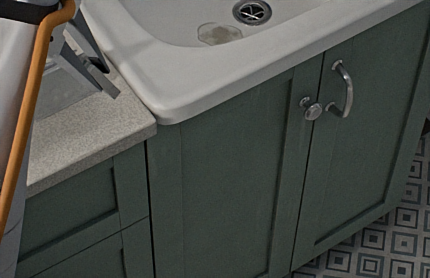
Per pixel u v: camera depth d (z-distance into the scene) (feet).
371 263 6.632
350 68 4.894
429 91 5.614
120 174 4.214
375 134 5.611
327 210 5.928
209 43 4.900
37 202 3.976
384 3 4.467
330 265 6.613
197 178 4.696
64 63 3.231
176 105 4.003
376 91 5.247
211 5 5.090
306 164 5.283
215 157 4.666
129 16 4.376
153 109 4.010
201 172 4.681
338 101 4.994
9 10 1.566
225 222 5.194
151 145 4.210
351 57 4.825
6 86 1.644
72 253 4.412
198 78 4.126
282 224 5.595
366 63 4.964
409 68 5.310
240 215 5.246
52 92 3.956
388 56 5.062
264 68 4.186
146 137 4.013
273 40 4.298
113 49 4.201
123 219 4.482
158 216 4.660
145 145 4.206
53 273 4.429
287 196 5.382
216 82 4.092
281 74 4.475
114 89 3.479
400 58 5.162
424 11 4.978
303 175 5.326
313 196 5.595
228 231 5.290
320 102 4.883
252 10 5.131
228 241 5.375
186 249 5.132
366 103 5.269
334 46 4.598
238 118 4.554
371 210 6.327
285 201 5.410
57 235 4.282
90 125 3.947
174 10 5.053
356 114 5.283
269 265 5.902
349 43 4.666
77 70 3.270
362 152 5.667
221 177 4.834
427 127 7.310
